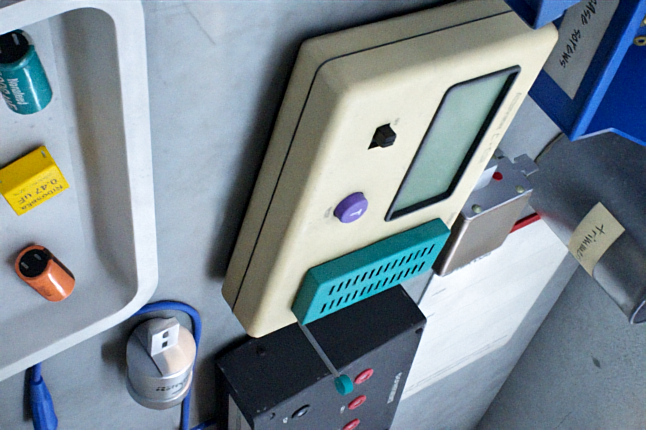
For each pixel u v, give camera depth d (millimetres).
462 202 459
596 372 824
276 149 378
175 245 411
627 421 814
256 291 424
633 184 535
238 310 442
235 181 401
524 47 380
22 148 310
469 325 727
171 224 398
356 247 429
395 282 460
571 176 549
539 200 569
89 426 495
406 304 532
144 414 522
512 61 382
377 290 454
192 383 527
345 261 425
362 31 356
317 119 351
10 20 242
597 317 796
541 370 890
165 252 411
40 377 424
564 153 552
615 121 480
